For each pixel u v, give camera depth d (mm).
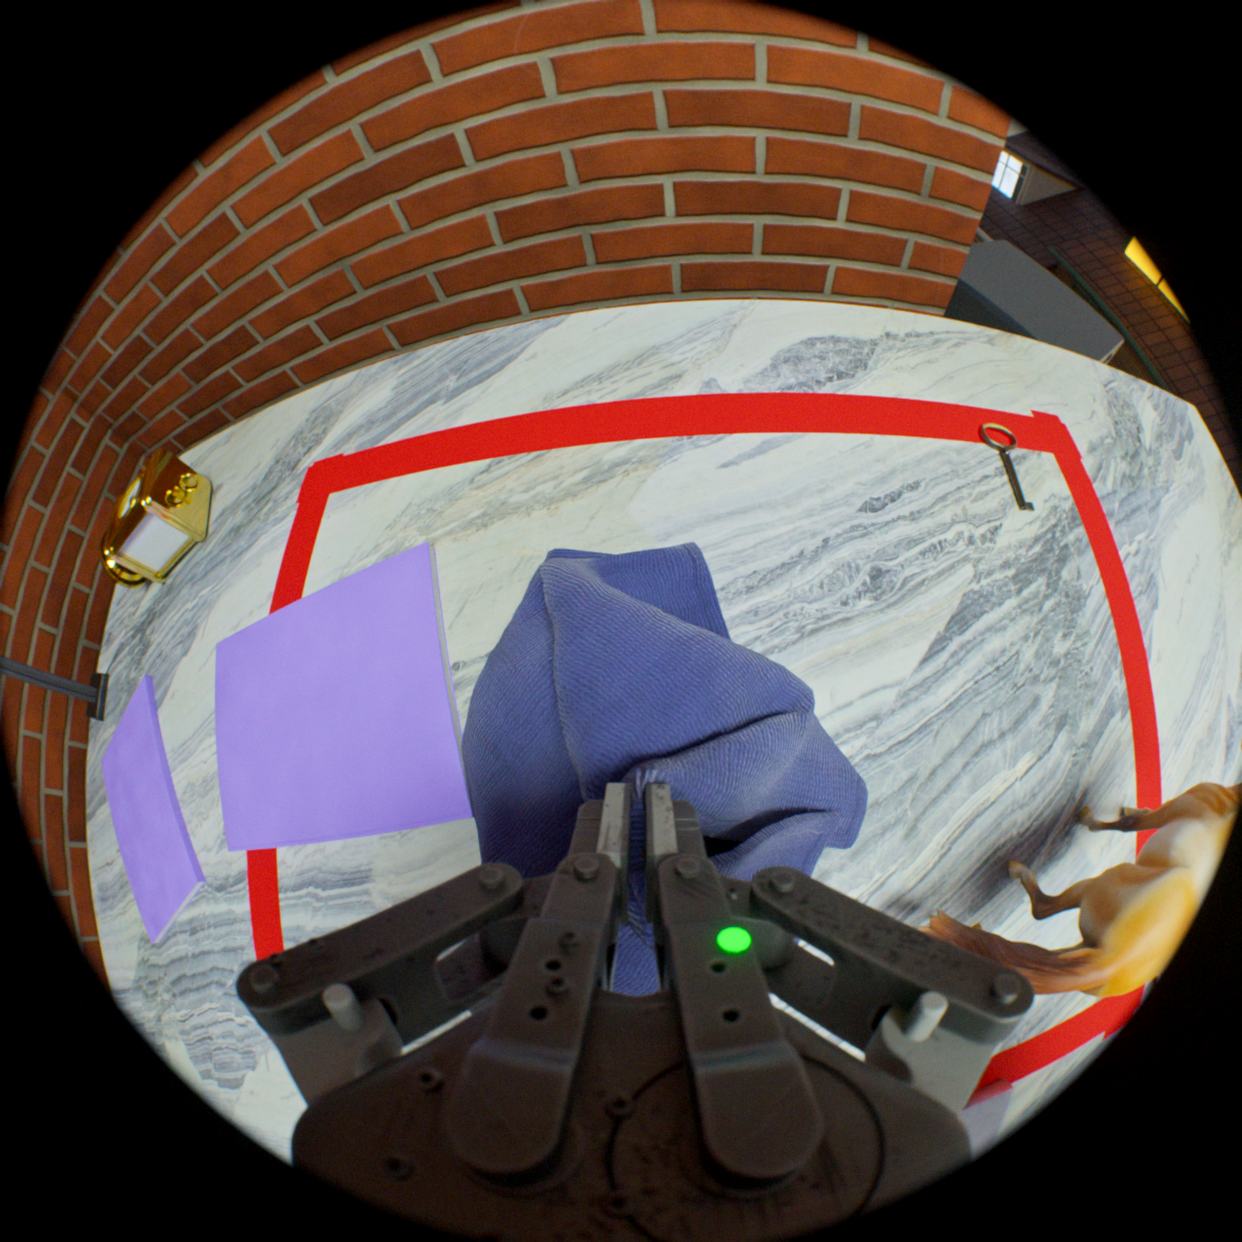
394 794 223
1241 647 155
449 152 298
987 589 223
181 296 339
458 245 429
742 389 288
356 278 440
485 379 325
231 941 208
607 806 110
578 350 321
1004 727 198
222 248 305
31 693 335
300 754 237
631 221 420
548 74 220
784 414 277
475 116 259
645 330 320
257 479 343
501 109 256
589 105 263
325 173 273
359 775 228
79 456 432
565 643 179
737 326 310
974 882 175
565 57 201
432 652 245
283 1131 142
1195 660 172
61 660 424
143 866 224
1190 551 196
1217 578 181
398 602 259
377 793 224
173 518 285
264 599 292
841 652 226
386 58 155
